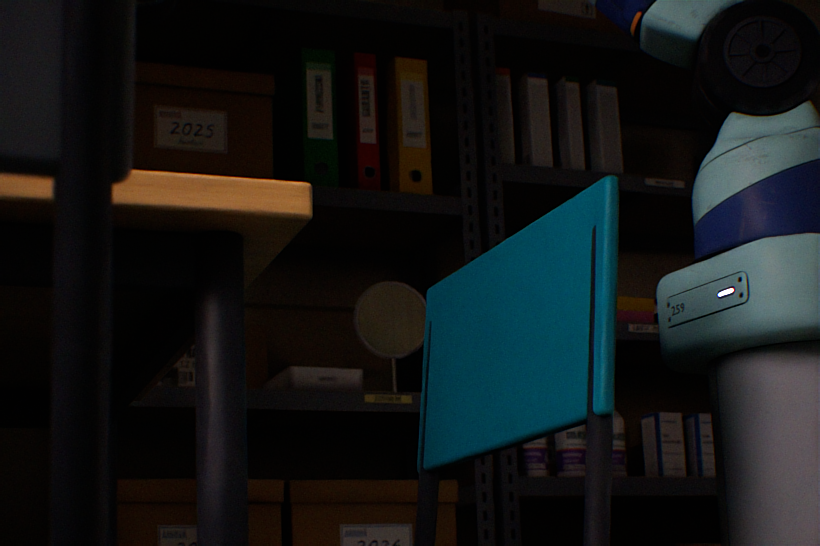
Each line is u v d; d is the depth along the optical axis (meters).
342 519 2.736
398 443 3.206
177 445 3.037
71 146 0.476
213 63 3.185
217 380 0.851
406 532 2.769
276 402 2.689
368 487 2.758
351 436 3.143
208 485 0.841
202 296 0.863
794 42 1.264
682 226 3.435
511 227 3.377
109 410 0.479
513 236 1.259
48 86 0.478
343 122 2.988
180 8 2.900
